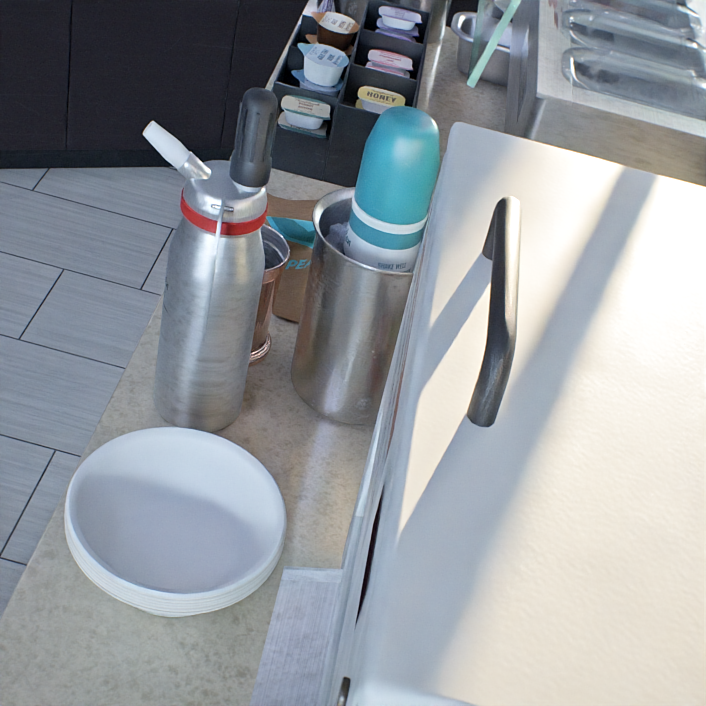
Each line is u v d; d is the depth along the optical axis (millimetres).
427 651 348
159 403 970
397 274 917
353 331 959
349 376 985
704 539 414
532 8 1360
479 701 338
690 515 423
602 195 610
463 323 490
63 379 2438
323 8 1649
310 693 700
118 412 970
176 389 946
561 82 1115
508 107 1376
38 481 2198
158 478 872
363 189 927
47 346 2510
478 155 617
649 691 354
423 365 461
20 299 2618
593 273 545
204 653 798
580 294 528
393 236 933
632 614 378
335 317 960
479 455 424
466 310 498
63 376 2445
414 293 609
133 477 861
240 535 854
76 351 2517
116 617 806
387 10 1553
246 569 799
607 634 369
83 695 753
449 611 362
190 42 2914
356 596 487
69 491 802
